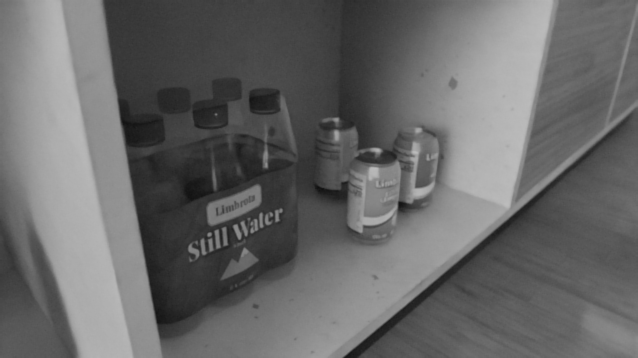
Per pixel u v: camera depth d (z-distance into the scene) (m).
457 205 0.704
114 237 0.228
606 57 0.868
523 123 0.643
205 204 0.410
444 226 0.646
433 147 0.636
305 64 0.779
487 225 0.650
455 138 0.726
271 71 0.730
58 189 0.263
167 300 0.413
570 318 0.632
